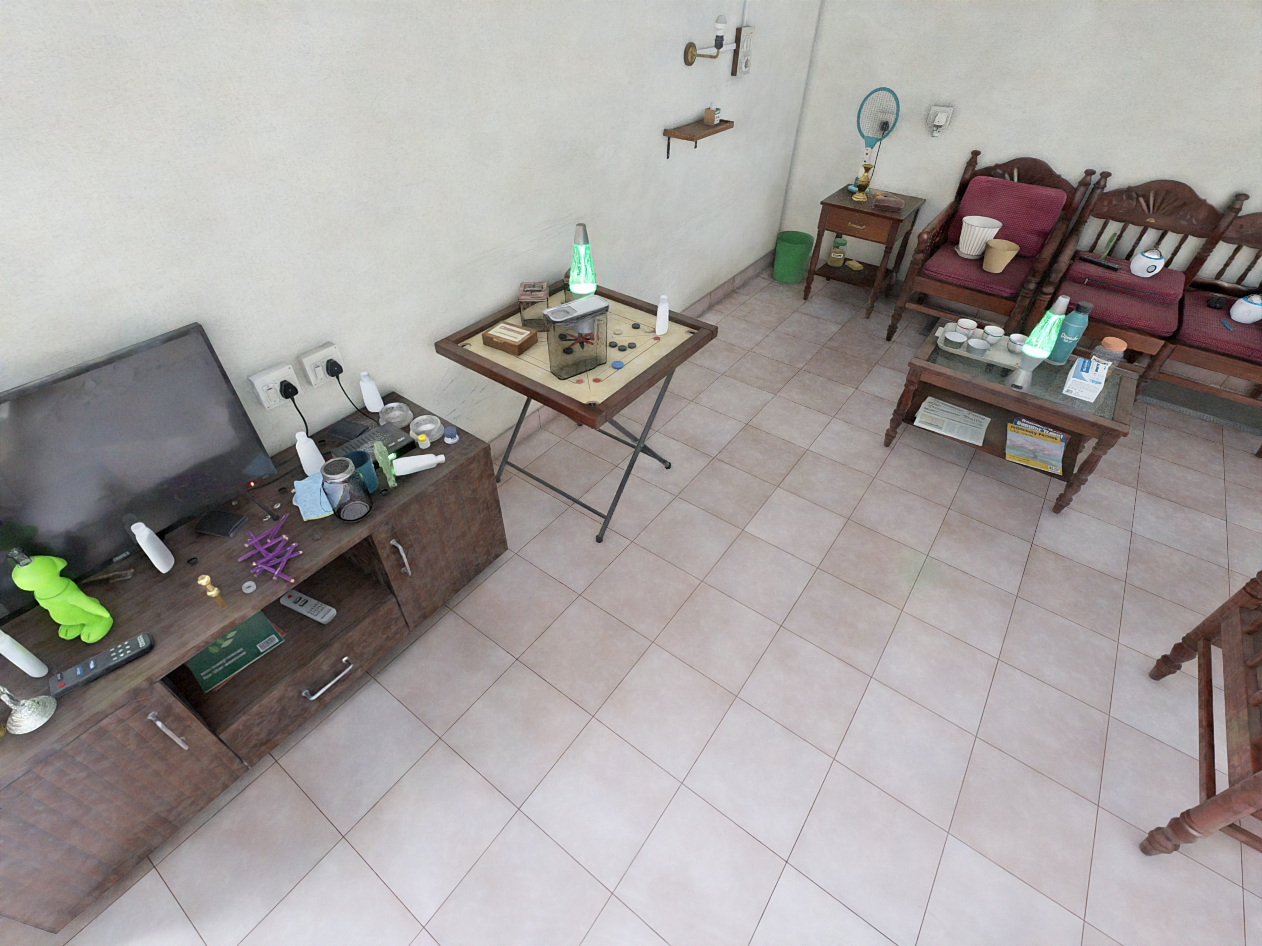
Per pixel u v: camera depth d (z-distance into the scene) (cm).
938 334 249.1
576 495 238.1
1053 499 242.1
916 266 306.4
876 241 329.9
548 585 204.6
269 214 144.1
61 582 116.8
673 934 133.1
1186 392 299.6
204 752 137.1
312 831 147.0
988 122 308.7
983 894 140.0
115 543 130.3
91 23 107.4
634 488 241.9
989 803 155.0
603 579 207.0
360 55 146.1
